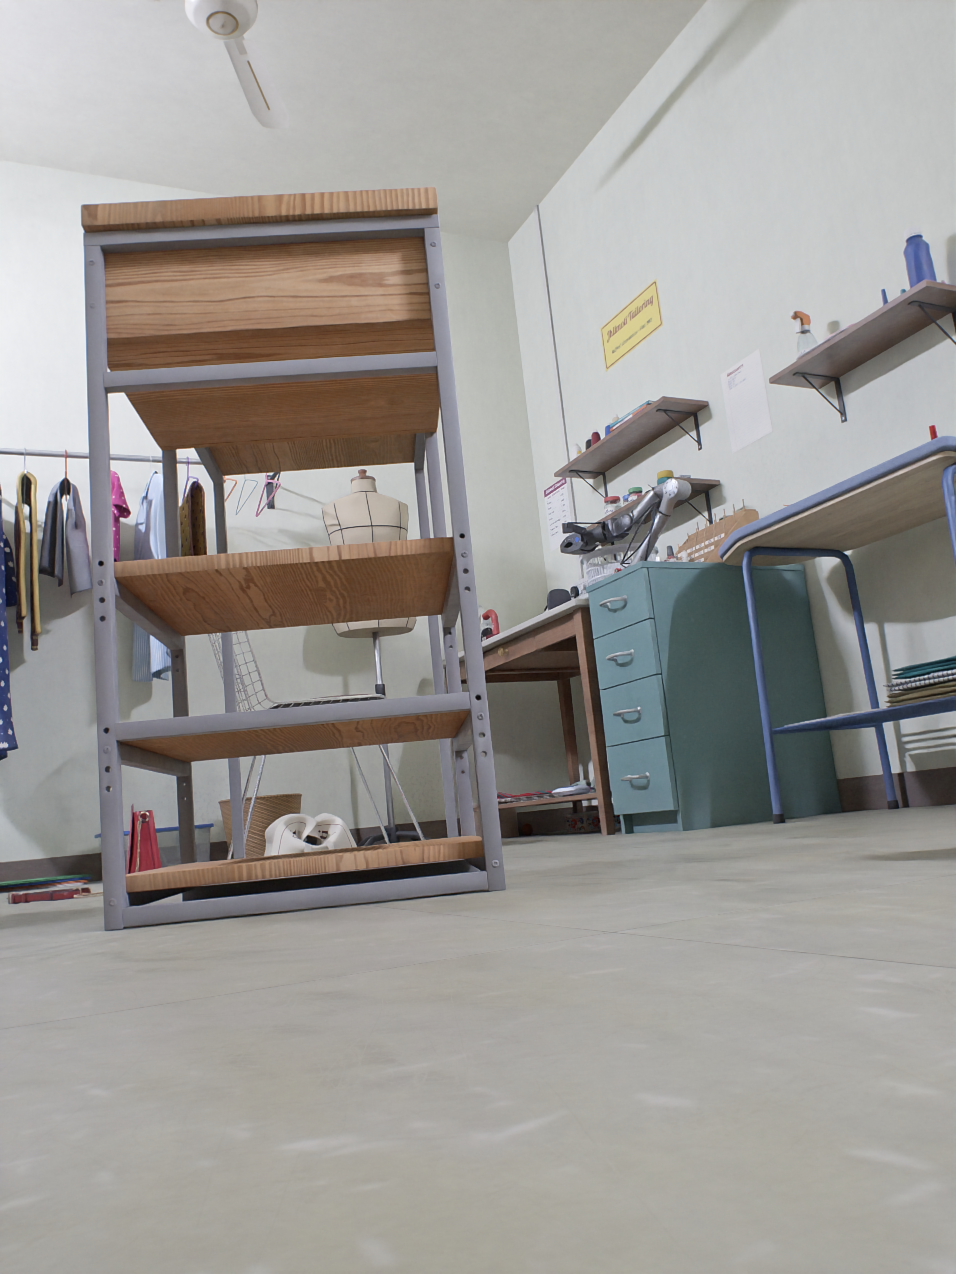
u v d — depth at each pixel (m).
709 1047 0.378
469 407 4.777
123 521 3.999
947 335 2.667
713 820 2.880
